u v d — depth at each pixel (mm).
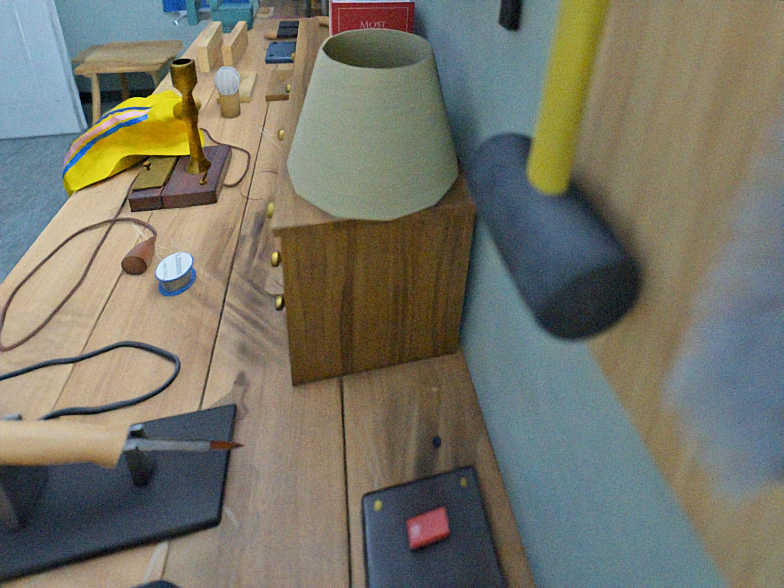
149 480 378
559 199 202
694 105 163
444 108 438
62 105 2221
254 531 360
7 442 324
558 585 305
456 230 431
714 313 157
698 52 161
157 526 352
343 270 418
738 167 146
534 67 320
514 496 376
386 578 318
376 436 427
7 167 2009
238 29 1331
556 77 190
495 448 417
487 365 432
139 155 796
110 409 435
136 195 688
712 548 160
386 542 335
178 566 340
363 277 427
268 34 1474
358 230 403
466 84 473
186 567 339
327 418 439
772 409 96
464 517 351
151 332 513
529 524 348
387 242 417
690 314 167
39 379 459
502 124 380
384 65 515
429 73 406
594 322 186
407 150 388
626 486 232
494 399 416
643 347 193
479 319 452
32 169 2005
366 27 622
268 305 553
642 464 219
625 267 176
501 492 392
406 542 336
